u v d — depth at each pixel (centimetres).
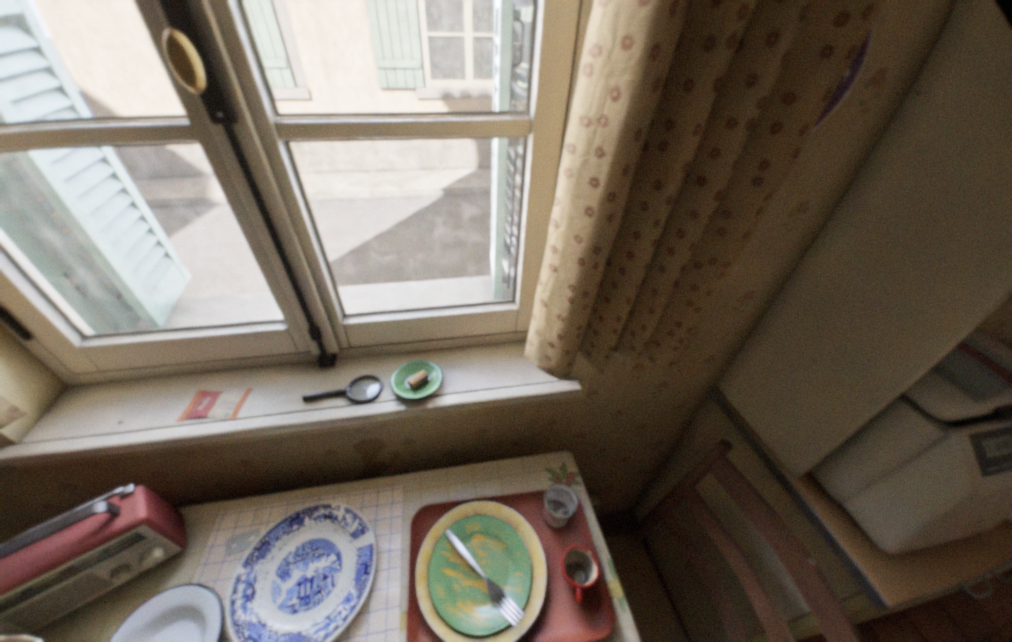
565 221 47.1
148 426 68.6
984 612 121.5
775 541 64.4
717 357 82.0
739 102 37.6
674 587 116.0
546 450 98.0
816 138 51.0
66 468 71.8
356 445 82.3
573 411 87.4
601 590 65.3
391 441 83.5
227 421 69.8
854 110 49.1
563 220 47.3
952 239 45.6
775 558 77.1
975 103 41.6
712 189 43.1
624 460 109.6
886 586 57.4
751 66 35.8
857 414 58.8
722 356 82.0
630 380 82.6
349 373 79.4
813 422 66.2
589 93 37.9
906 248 50.5
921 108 47.1
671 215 49.2
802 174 54.4
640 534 97.5
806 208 58.7
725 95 38.6
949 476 50.5
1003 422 51.0
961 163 43.8
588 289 50.2
